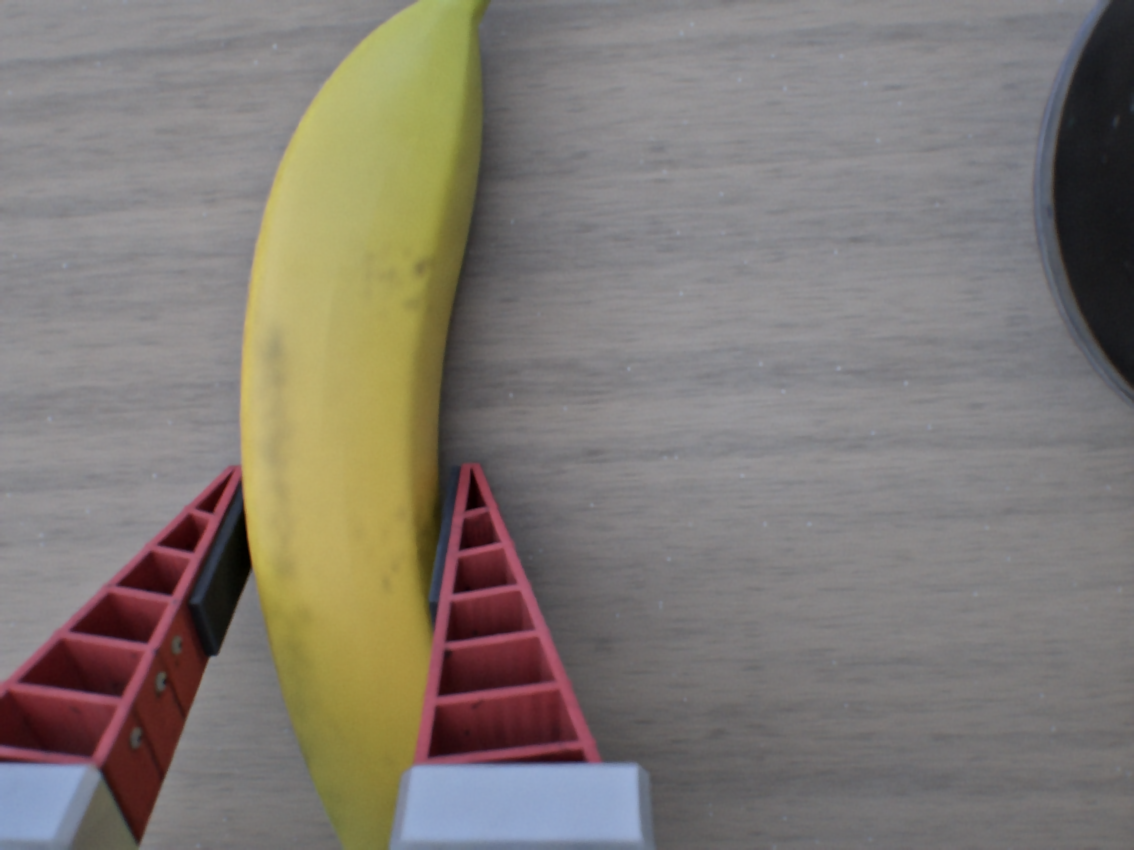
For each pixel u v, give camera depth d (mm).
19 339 175
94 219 172
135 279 173
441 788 106
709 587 171
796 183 164
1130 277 137
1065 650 168
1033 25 159
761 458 169
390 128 140
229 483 159
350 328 140
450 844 101
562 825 103
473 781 107
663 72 164
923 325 165
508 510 172
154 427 175
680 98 164
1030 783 171
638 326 168
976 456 166
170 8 168
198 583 140
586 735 115
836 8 161
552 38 164
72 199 172
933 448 167
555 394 170
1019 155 161
